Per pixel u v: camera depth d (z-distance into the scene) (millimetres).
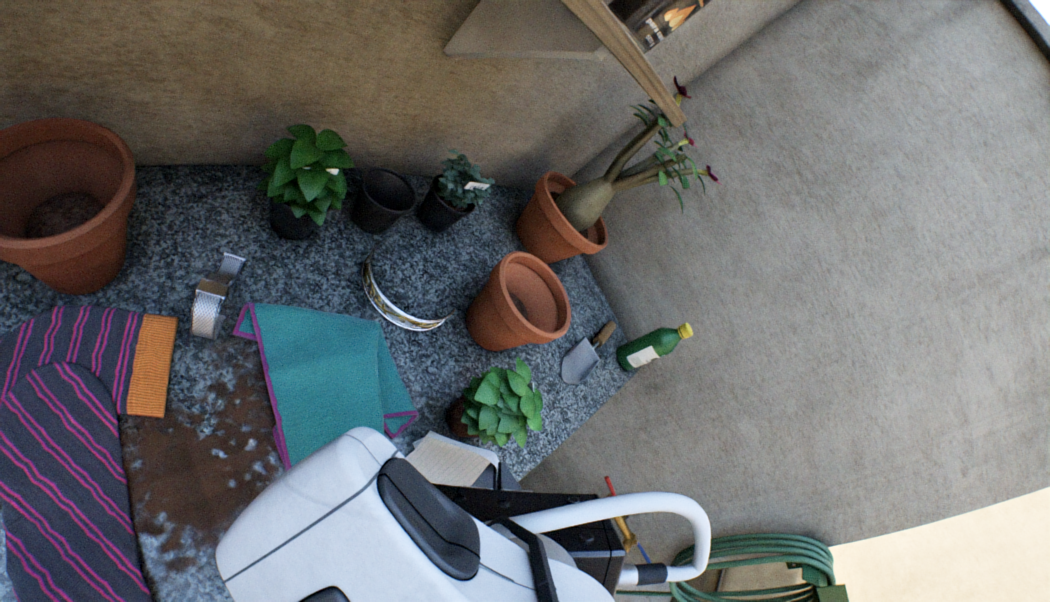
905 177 409
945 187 363
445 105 442
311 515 58
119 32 135
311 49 264
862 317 509
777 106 531
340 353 317
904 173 409
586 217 632
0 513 84
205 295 227
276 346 292
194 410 221
